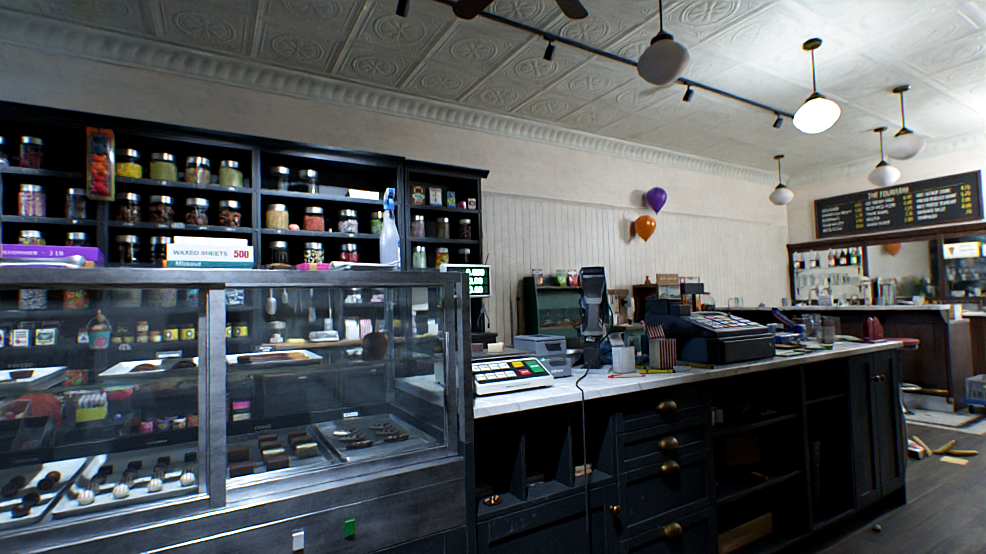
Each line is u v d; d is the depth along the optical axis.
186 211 3.646
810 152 6.668
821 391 2.436
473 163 4.978
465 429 1.242
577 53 3.828
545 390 1.502
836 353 2.297
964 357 4.873
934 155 6.410
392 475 1.137
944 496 2.759
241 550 0.969
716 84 4.455
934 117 5.447
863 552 2.187
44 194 3.059
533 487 1.488
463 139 4.932
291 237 3.988
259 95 3.959
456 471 1.223
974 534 2.321
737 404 2.265
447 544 1.199
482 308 4.588
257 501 1.000
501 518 1.337
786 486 2.234
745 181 7.496
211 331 0.969
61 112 3.017
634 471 1.610
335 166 4.103
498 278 5.063
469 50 3.734
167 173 3.367
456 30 3.457
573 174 5.676
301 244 4.060
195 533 0.931
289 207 4.026
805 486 2.163
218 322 0.976
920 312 4.872
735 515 2.317
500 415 1.355
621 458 1.582
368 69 3.986
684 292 2.384
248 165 3.882
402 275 1.175
